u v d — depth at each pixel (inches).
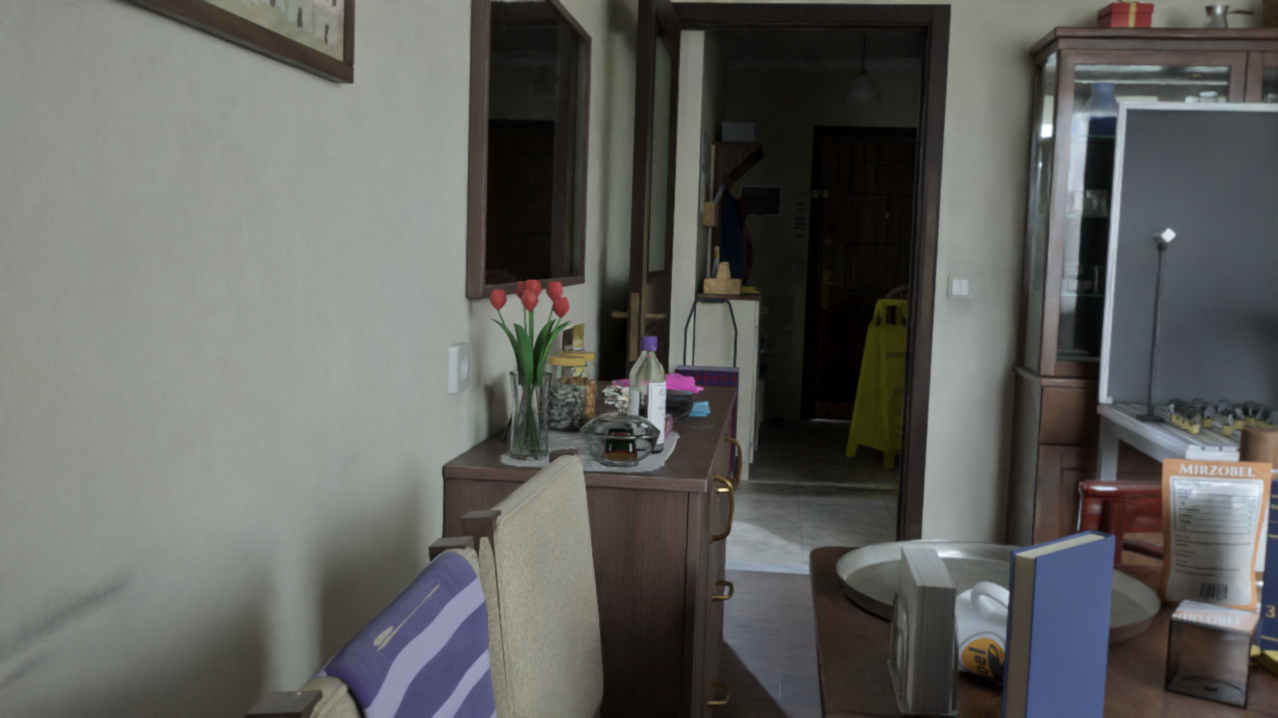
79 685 37.39
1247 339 140.03
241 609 48.72
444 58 74.02
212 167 44.60
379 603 66.13
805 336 329.25
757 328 237.46
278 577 52.28
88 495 37.43
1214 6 147.74
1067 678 38.54
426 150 71.14
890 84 321.06
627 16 156.15
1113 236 140.56
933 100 162.58
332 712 28.01
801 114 324.69
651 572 76.56
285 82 50.75
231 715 48.23
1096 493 69.80
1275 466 62.48
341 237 58.00
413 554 72.09
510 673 46.88
